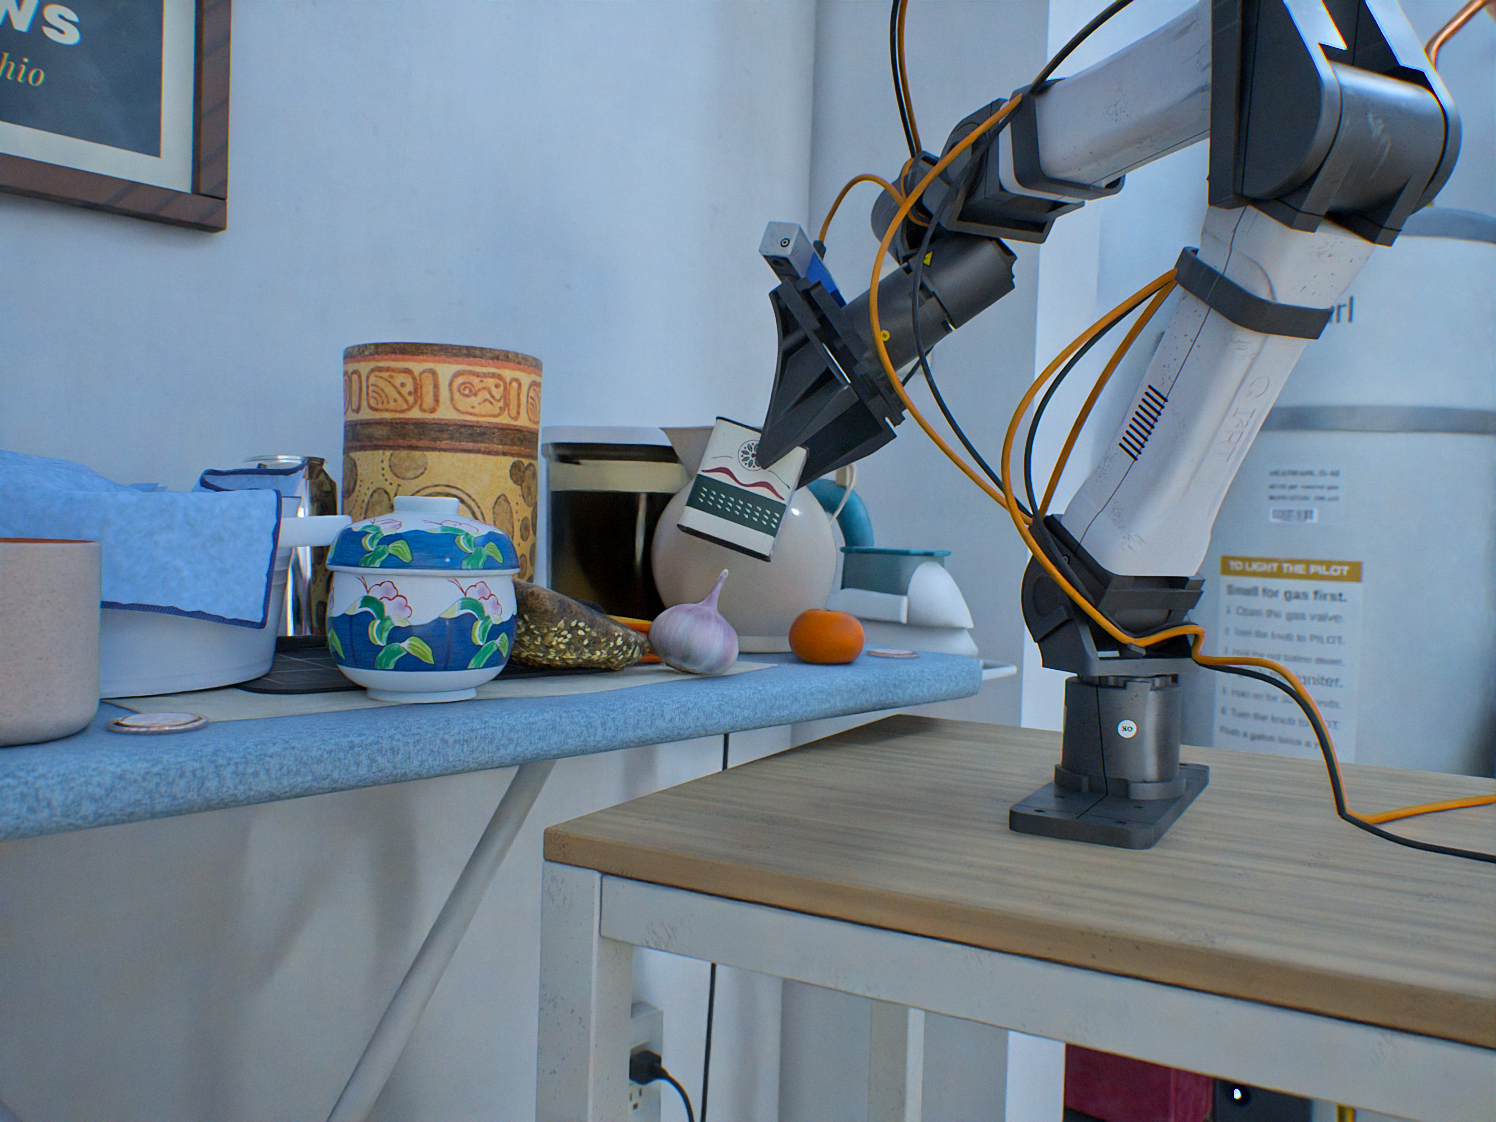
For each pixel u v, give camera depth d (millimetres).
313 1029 1018
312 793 547
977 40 1279
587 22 1182
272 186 962
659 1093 1269
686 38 1277
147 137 884
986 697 1271
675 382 1287
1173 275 628
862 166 1379
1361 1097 434
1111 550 658
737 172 1341
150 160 886
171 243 907
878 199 888
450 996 1115
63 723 499
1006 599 1255
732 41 1327
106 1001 897
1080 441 1309
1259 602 1818
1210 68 602
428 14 1056
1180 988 464
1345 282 592
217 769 511
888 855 570
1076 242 1284
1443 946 467
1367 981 431
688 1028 1343
